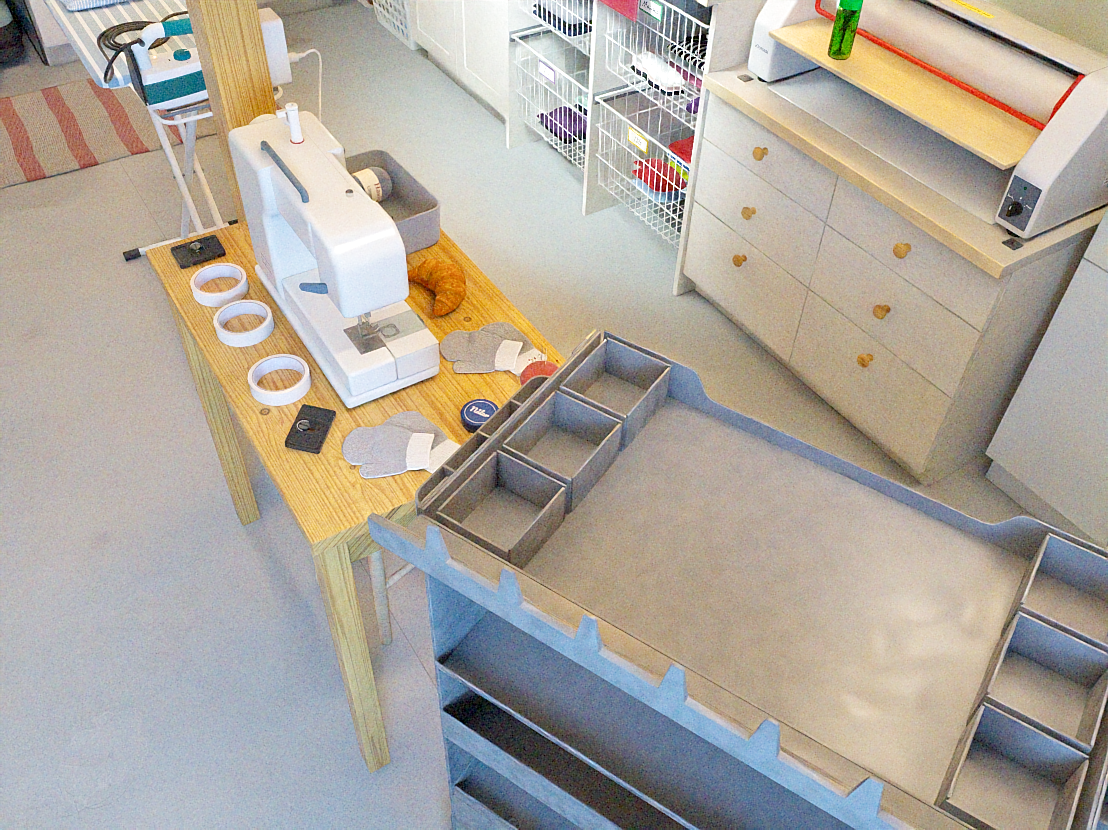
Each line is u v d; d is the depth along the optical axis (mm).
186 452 2420
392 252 1353
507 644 1235
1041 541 1012
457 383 1544
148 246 2984
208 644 2040
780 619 975
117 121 3550
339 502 1366
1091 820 782
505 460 1050
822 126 2244
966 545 1048
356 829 1778
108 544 2216
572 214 3210
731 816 1087
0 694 1948
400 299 1412
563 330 2790
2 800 1798
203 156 3405
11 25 3735
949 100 2032
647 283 2957
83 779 1830
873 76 2101
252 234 1632
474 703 1378
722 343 2768
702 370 2685
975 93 1990
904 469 2443
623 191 3230
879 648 955
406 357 1479
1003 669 938
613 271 2995
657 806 1072
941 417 2191
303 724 1920
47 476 2354
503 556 962
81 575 2154
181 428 2478
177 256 1743
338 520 1344
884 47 2140
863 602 992
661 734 1154
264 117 1559
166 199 3210
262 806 1803
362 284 1356
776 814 1090
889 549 1041
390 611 2109
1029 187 1857
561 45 3338
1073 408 2065
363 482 1394
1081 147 1801
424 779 1847
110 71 1953
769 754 745
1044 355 2078
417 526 975
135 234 3067
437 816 1798
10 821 1772
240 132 1506
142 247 2982
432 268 1686
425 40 3779
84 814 1784
